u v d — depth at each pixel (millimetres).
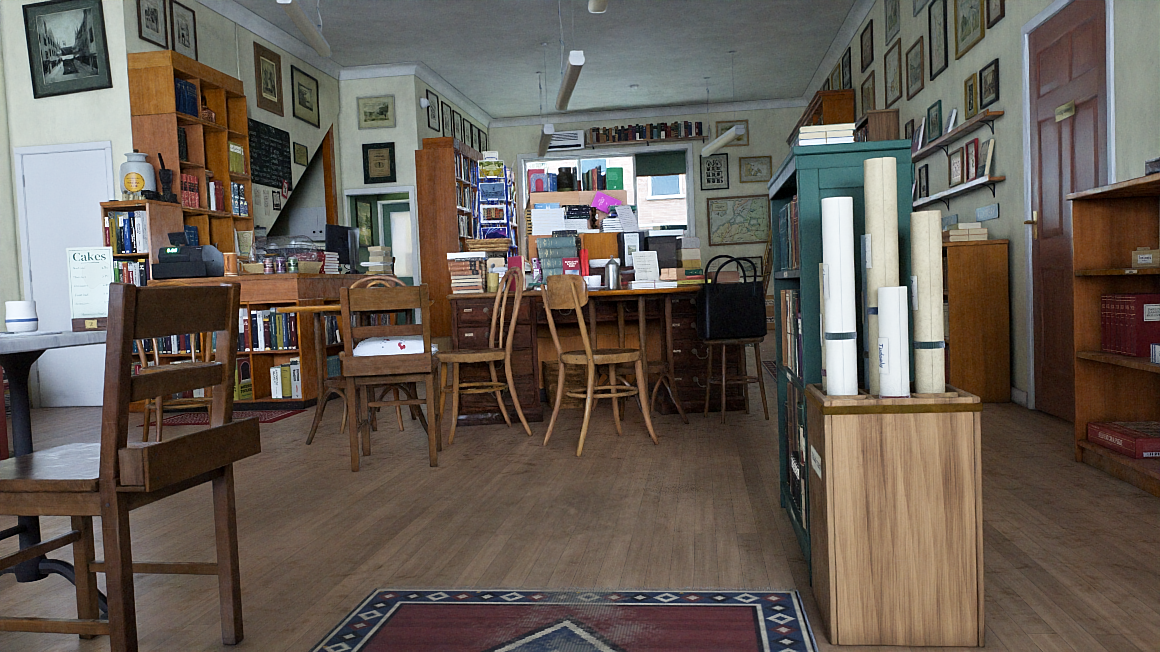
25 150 6822
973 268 5064
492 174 6267
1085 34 4023
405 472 3824
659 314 5172
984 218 5483
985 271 5056
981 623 1800
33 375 6918
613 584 2277
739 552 2499
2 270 6736
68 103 6767
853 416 1812
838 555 1831
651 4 8671
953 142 6111
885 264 1904
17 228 6882
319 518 3089
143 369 4390
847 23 9553
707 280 4913
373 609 2156
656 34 9721
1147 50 3471
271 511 3221
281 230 12034
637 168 14008
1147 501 2851
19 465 1800
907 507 1807
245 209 7679
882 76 8308
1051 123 4448
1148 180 2808
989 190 5398
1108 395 3437
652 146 13853
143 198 6274
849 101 9700
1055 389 4503
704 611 2050
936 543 1803
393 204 11882
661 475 3546
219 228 7404
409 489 3487
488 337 5078
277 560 2612
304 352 6159
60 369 6901
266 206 8773
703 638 1895
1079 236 3419
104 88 6706
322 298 6484
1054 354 4509
